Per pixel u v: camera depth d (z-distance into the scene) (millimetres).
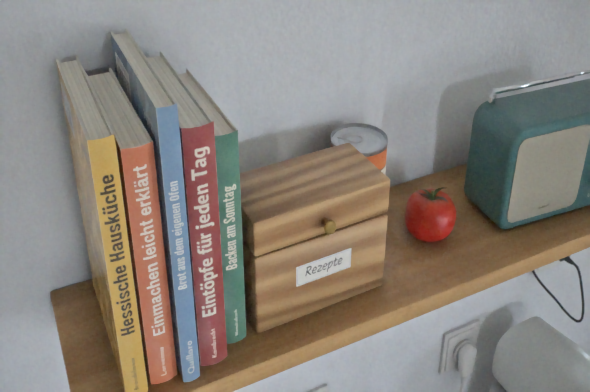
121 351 608
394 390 1142
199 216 590
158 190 579
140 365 623
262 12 743
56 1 640
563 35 976
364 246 725
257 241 651
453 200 908
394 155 921
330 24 789
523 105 832
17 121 669
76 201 734
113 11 668
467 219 871
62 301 747
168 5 691
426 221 802
